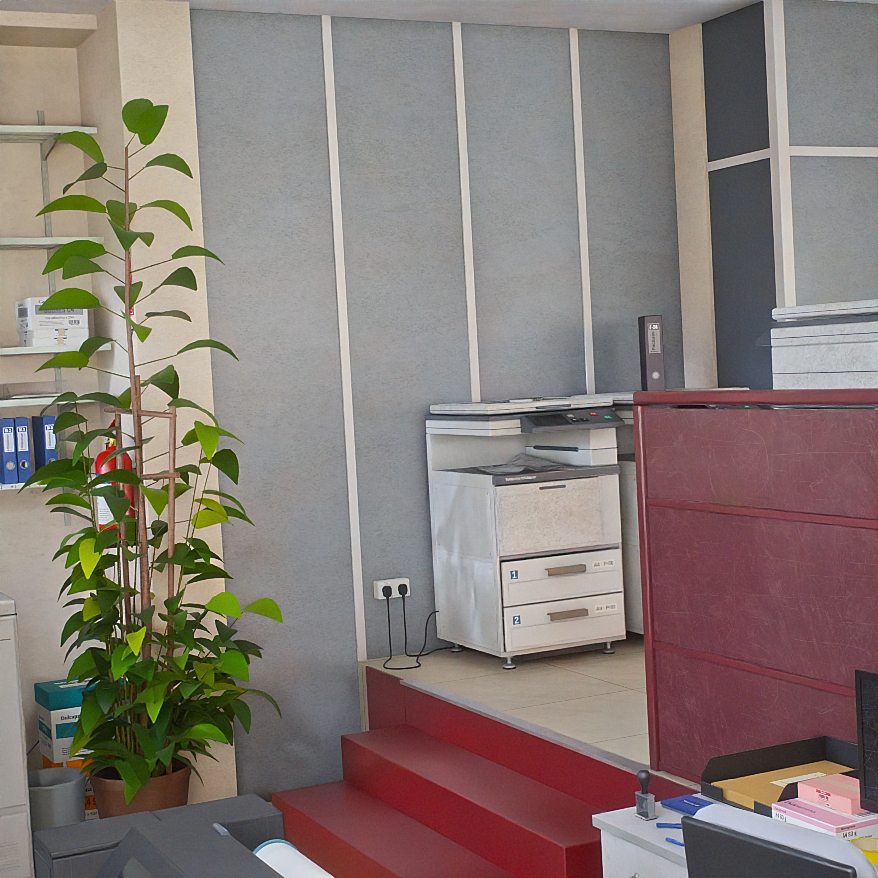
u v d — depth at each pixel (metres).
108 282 6.502
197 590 6.299
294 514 6.593
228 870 2.617
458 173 6.899
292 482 6.586
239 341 6.470
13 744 5.391
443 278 6.877
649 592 4.675
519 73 7.023
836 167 6.877
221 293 6.432
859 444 3.813
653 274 7.361
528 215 7.058
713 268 7.220
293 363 6.577
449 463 6.831
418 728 6.183
